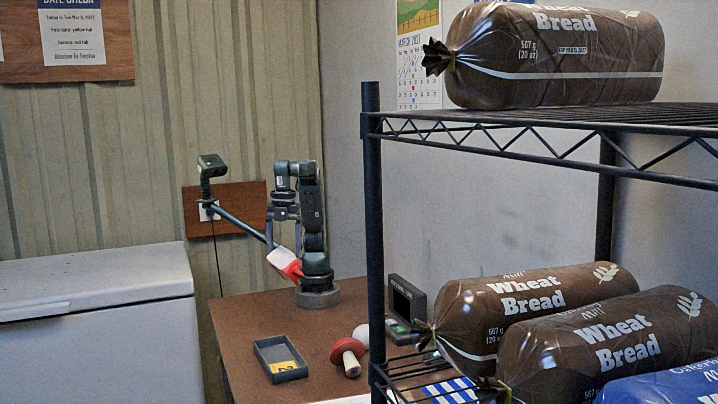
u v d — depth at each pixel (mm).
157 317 1726
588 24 642
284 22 2333
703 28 729
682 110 487
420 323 738
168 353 1757
